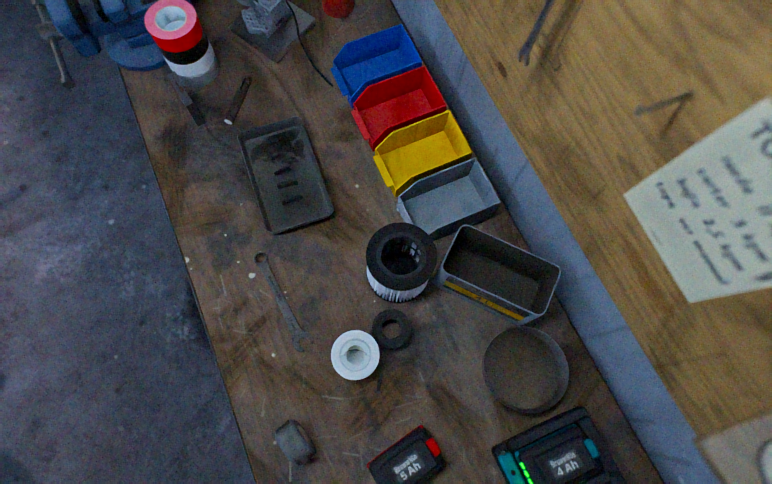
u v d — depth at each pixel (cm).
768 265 46.4
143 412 171.6
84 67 216.5
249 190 100.2
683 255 55.4
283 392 87.7
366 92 100.6
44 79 214.3
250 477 165.2
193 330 180.6
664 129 51.0
